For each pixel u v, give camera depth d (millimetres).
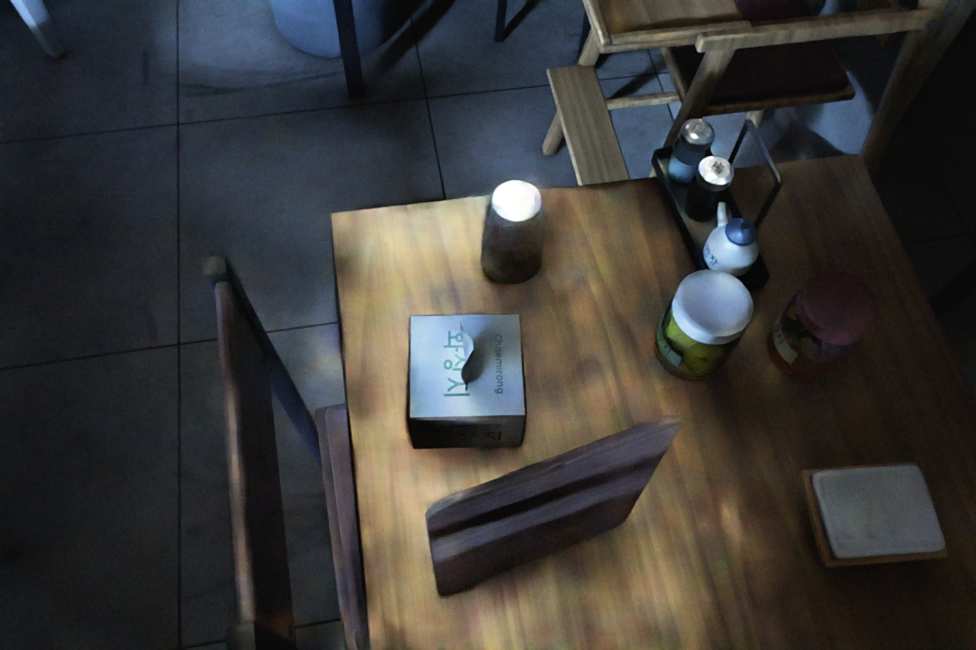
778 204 1042
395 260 975
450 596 798
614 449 596
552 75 1691
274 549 788
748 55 1395
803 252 1009
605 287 972
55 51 2035
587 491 668
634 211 1026
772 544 837
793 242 1015
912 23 1185
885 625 804
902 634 801
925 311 977
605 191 1038
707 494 858
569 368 919
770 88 1362
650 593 808
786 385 922
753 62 1387
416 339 831
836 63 1396
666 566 821
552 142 1942
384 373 906
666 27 1157
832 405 913
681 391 913
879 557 798
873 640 797
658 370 923
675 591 810
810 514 831
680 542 833
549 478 594
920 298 986
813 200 1048
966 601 819
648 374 921
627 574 816
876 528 824
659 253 998
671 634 791
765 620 801
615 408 899
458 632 782
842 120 1776
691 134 973
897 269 1004
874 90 1649
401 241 988
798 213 1037
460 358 824
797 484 868
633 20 1161
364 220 1000
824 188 1058
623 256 993
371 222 999
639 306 962
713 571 821
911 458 888
